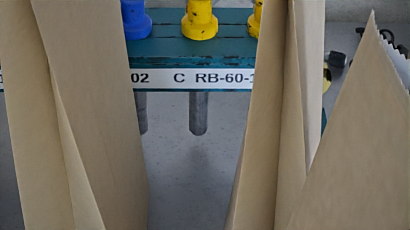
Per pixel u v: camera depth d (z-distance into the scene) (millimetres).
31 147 393
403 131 212
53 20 353
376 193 227
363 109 242
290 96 309
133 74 540
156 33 555
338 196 257
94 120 414
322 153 276
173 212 567
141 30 544
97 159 417
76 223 449
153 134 639
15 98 367
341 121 260
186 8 544
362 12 804
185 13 542
